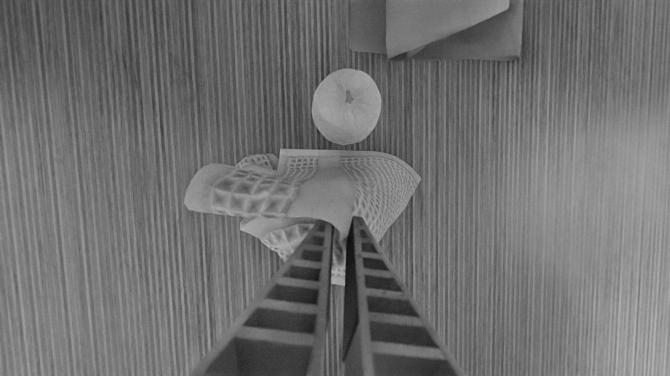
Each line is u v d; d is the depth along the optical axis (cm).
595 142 33.5
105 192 27.8
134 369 29.3
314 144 29.8
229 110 28.6
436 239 32.1
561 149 33.1
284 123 29.3
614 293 35.2
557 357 34.9
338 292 31.2
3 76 26.1
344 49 29.4
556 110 32.6
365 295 7.2
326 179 13.6
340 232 9.4
